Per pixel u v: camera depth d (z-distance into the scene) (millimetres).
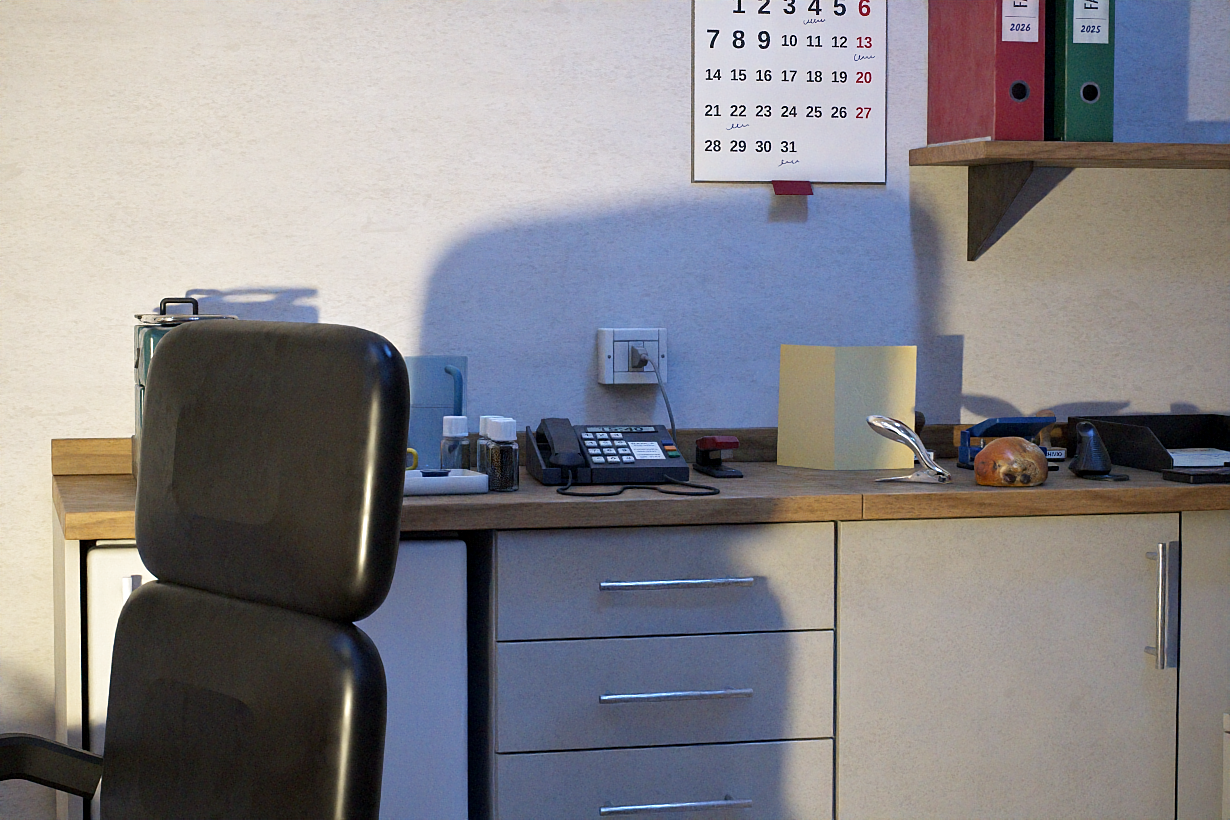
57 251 3522
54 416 3535
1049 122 3620
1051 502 3312
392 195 3633
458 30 3642
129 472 3535
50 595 3548
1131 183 3915
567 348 3710
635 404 3741
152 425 2522
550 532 3169
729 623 3234
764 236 3774
